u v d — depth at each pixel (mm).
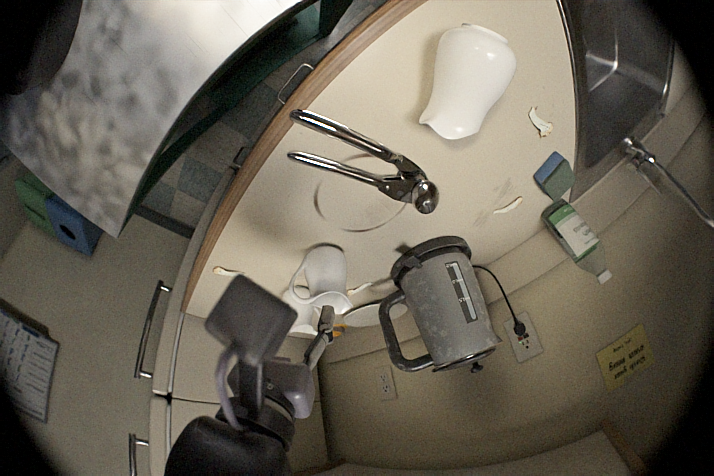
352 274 417
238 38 117
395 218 309
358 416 587
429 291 331
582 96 148
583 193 321
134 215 1000
